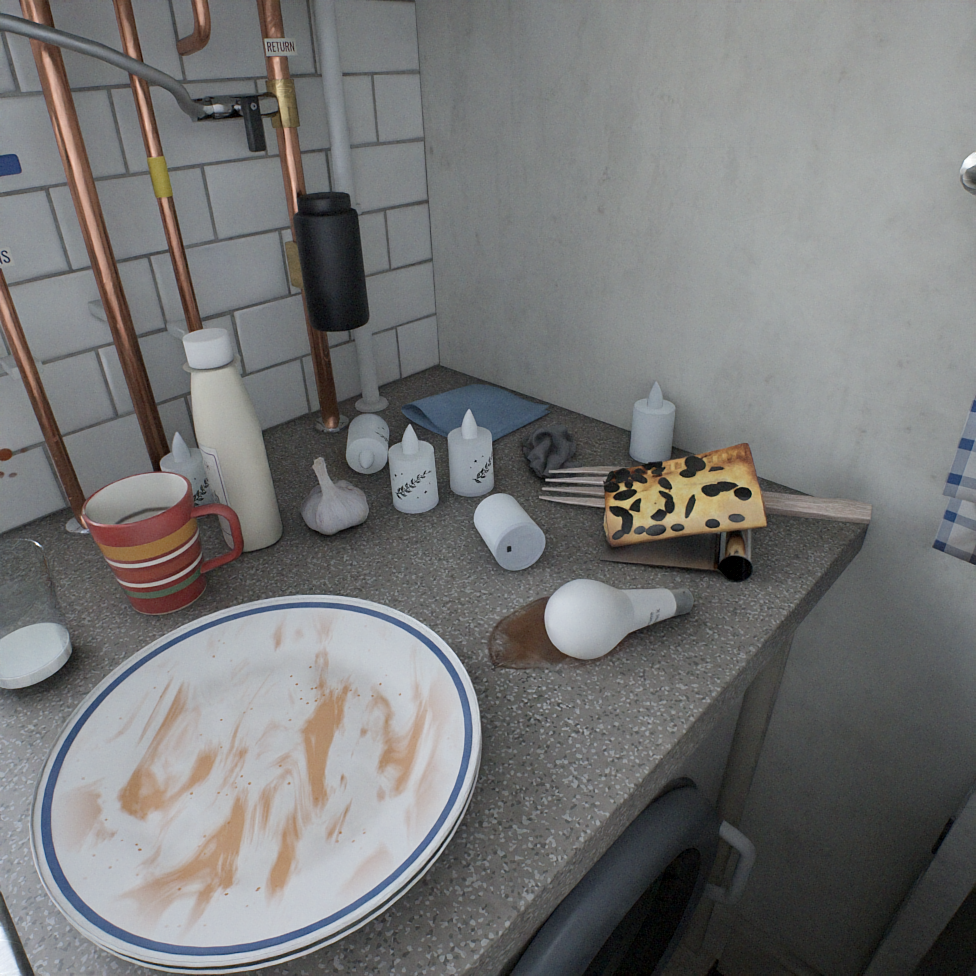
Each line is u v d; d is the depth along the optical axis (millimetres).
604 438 805
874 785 764
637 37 624
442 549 626
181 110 652
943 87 477
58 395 663
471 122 804
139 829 378
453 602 563
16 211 584
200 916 327
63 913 317
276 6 623
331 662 488
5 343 616
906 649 674
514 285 860
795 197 584
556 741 441
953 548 565
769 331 650
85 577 605
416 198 889
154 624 549
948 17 457
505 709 466
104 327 673
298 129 743
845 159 544
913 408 583
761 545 615
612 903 585
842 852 836
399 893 334
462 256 904
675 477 610
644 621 504
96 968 326
